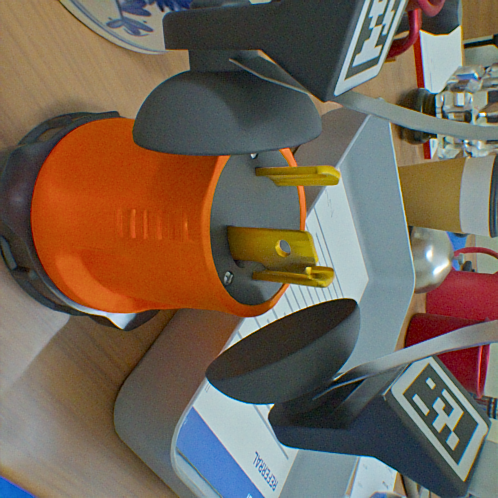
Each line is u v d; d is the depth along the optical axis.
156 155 0.113
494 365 1.427
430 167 0.363
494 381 1.390
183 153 0.080
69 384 0.154
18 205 0.122
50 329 0.147
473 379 0.473
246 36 0.070
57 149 0.126
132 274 0.118
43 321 0.145
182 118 0.079
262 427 0.253
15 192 0.121
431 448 0.074
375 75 0.078
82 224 0.117
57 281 0.129
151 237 0.108
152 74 0.176
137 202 0.109
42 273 0.129
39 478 0.147
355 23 0.059
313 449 0.095
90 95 0.153
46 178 0.122
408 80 0.458
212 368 0.112
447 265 0.444
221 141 0.078
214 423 0.216
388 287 0.384
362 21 0.061
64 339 0.152
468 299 0.560
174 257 0.106
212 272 0.103
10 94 0.131
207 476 0.214
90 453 0.164
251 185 0.114
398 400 0.077
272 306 0.126
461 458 0.076
